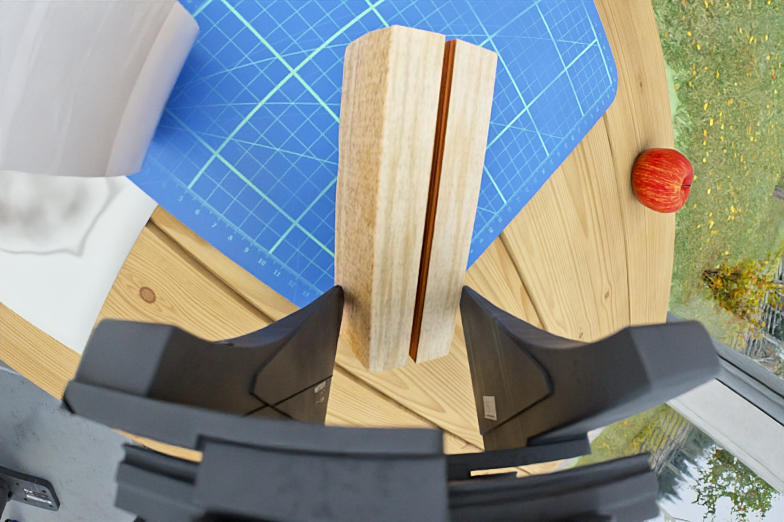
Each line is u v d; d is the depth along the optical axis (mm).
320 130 131
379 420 237
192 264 132
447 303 148
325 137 134
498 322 99
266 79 112
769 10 1375
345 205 138
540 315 277
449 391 260
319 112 128
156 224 118
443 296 145
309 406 100
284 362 79
